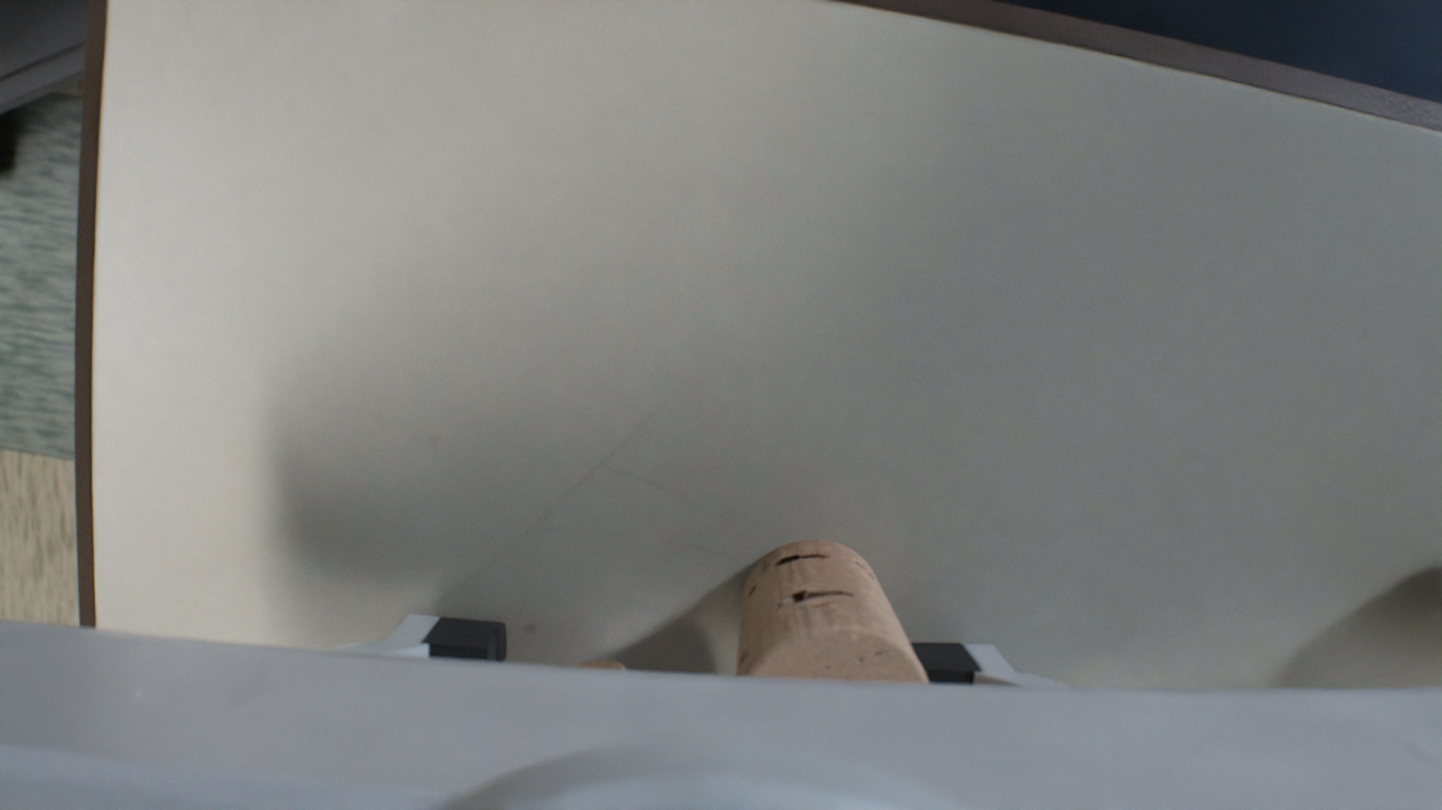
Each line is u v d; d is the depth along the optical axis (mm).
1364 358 172
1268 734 114
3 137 875
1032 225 165
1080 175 163
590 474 175
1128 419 174
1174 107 161
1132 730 115
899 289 168
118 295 165
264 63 157
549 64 158
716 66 158
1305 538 180
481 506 176
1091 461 176
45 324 919
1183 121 161
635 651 183
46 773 93
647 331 169
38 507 965
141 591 179
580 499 176
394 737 104
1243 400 173
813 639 146
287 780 93
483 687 119
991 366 171
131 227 163
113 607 180
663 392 171
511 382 170
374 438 172
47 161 881
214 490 174
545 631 182
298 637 182
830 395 172
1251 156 163
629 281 167
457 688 118
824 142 162
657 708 116
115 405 170
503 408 172
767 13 156
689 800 66
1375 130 162
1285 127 162
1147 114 161
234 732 102
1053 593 182
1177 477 177
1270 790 100
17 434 946
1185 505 178
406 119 159
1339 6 414
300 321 167
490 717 111
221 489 174
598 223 164
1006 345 170
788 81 159
